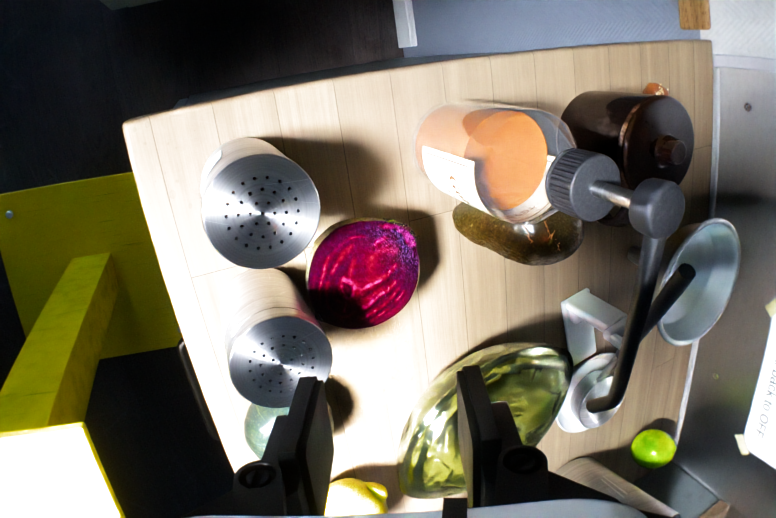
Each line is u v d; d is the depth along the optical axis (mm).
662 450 573
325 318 361
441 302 441
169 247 348
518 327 482
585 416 543
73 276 1013
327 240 344
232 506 106
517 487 105
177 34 1079
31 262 1089
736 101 469
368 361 433
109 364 1243
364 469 470
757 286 496
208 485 1455
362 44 1235
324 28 1192
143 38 1054
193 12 1076
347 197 384
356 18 1210
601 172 251
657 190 206
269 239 281
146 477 1374
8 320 1112
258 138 348
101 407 1266
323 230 385
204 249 357
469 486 134
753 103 449
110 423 1288
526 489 104
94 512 393
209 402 393
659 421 635
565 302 488
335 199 381
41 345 729
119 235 1153
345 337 419
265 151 276
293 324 301
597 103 396
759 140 454
